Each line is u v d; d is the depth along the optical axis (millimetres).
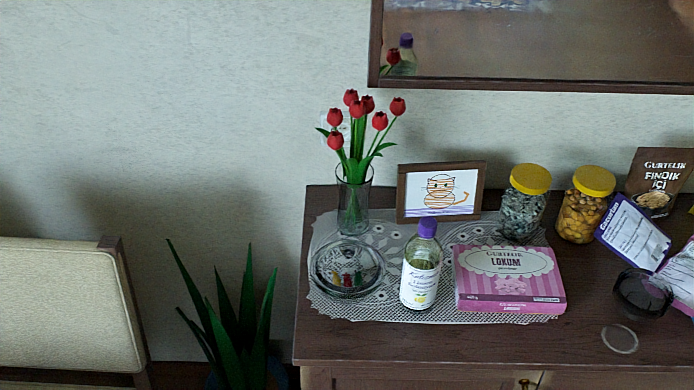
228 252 1626
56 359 1363
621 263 1303
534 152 1389
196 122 1344
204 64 1247
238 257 1638
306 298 1227
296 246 1607
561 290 1204
